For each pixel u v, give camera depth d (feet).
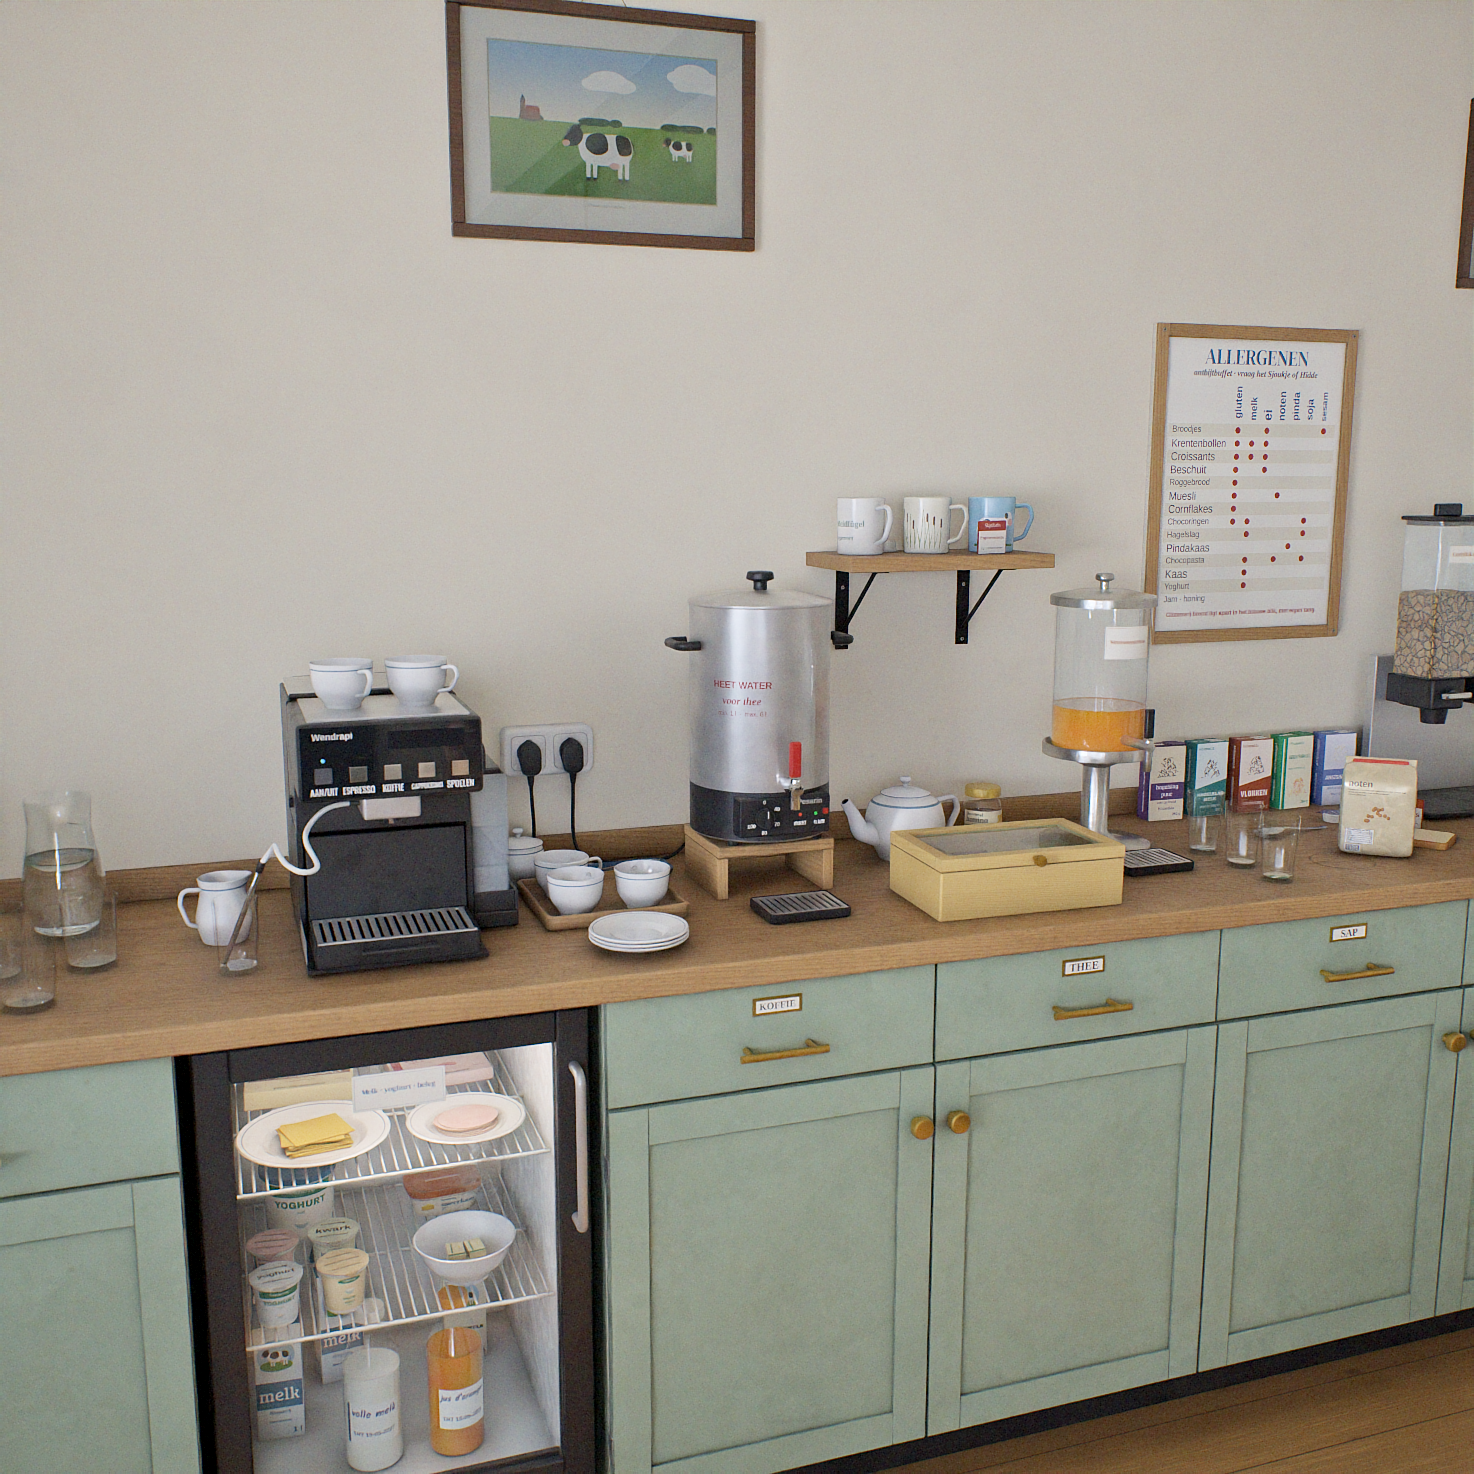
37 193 6.973
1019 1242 7.492
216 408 7.384
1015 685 9.160
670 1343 6.918
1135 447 9.168
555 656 8.164
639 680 8.347
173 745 7.576
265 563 7.581
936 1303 7.360
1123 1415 8.178
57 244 7.035
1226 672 9.669
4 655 7.247
